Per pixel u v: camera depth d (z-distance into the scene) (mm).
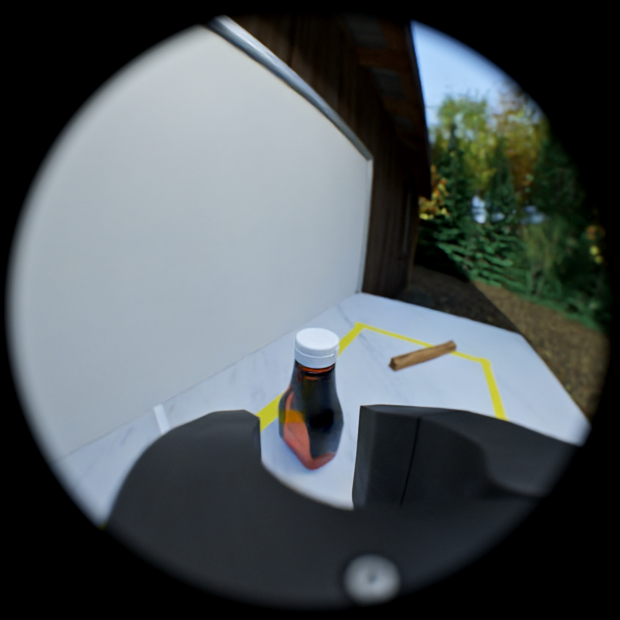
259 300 452
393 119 1570
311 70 488
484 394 331
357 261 938
